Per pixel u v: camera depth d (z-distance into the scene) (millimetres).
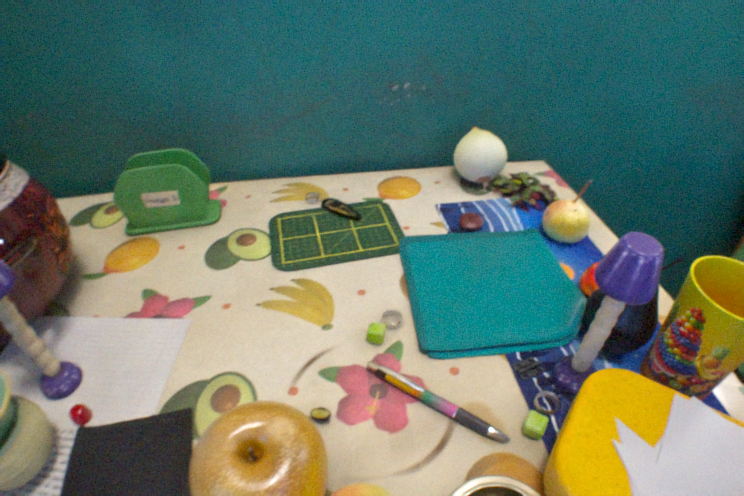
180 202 550
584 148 747
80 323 431
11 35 497
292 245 537
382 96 641
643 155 773
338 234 556
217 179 692
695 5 595
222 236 557
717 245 976
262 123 642
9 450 263
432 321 432
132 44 540
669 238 933
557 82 660
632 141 750
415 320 434
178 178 529
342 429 344
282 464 243
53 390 350
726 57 658
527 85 658
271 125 646
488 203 619
